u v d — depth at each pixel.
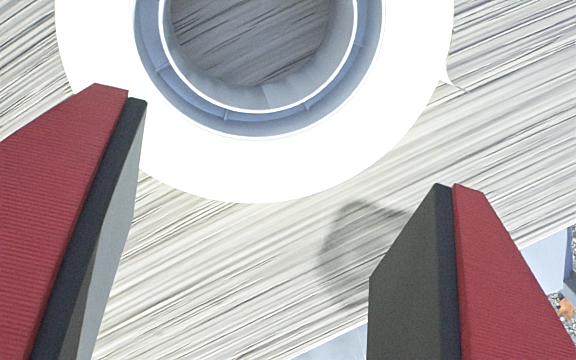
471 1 0.095
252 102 0.088
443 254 0.056
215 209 0.111
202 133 0.085
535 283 0.057
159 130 0.083
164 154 0.085
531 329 0.054
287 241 0.118
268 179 0.090
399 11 0.078
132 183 0.060
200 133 0.084
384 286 0.070
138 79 0.078
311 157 0.089
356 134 0.088
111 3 0.072
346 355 0.826
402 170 0.112
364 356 0.831
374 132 0.088
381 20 0.079
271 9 0.092
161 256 0.115
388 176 0.113
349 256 0.122
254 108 0.084
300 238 0.118
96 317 0.057
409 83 0.084
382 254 0.122
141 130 0.055
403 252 0.066
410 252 0.064
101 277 0.054
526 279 0.057
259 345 0.131
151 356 0.128
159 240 0.113
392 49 0.081
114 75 0.078
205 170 0.088
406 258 0.064
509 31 0.099
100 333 0.123
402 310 0.062
